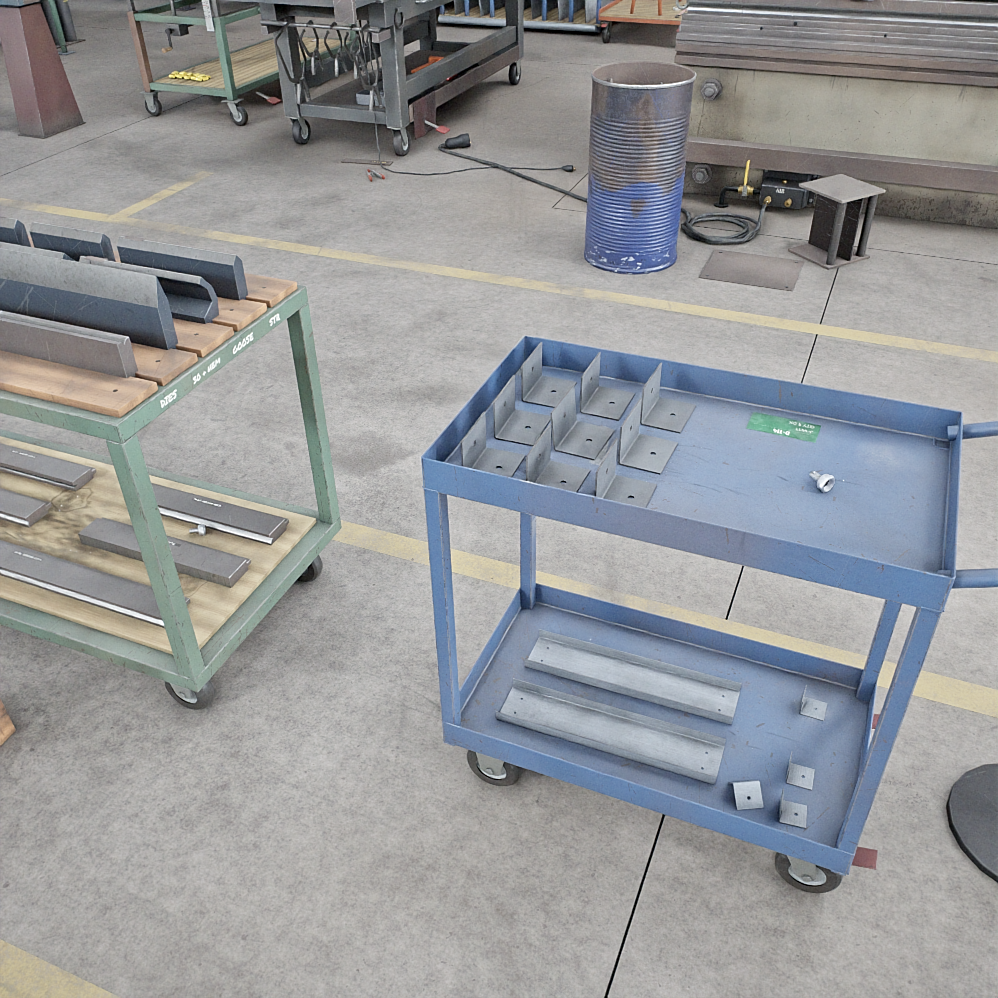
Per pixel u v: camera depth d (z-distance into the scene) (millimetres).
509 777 1990
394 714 2200
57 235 2108
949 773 2042
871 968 1709
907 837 1920
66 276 1837
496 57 6401
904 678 1392
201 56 7866
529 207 4871
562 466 1593
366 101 5759
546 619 2217
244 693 2259
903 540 1426
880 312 3832
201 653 2098
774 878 1853
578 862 1888
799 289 4021
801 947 1742
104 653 2121
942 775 2039
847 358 3529
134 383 1729
